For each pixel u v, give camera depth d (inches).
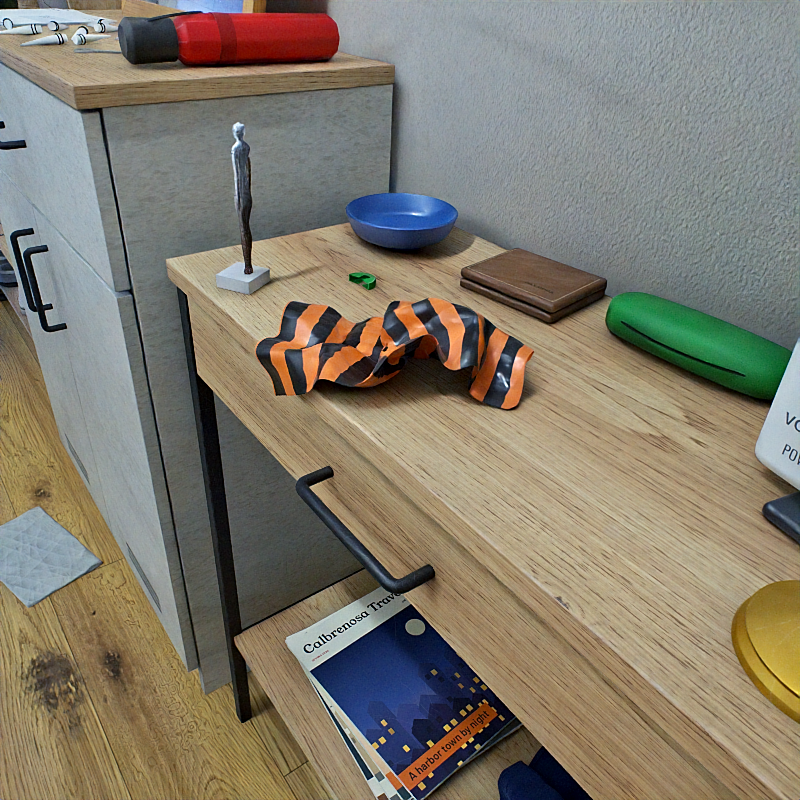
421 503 17.34
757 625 13.09
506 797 32.65
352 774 33.82
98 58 31.01
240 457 38.63
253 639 40.13
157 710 45.40
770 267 22.14
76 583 53.99
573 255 28.44
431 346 20.47
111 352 34.43
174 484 36.75
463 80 30.51
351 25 35.71
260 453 39.38
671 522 16.16
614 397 20.64
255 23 30.10
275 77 29.74
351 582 43.99
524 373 21.62
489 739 34.77
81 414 48.82
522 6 26.84
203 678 45.49
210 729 44.44
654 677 12.66
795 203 20.97
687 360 21.28
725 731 11.83
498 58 28.56
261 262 28.27
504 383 20.30
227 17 29.60
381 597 42.07
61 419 59.05
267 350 21.10
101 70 28.33
